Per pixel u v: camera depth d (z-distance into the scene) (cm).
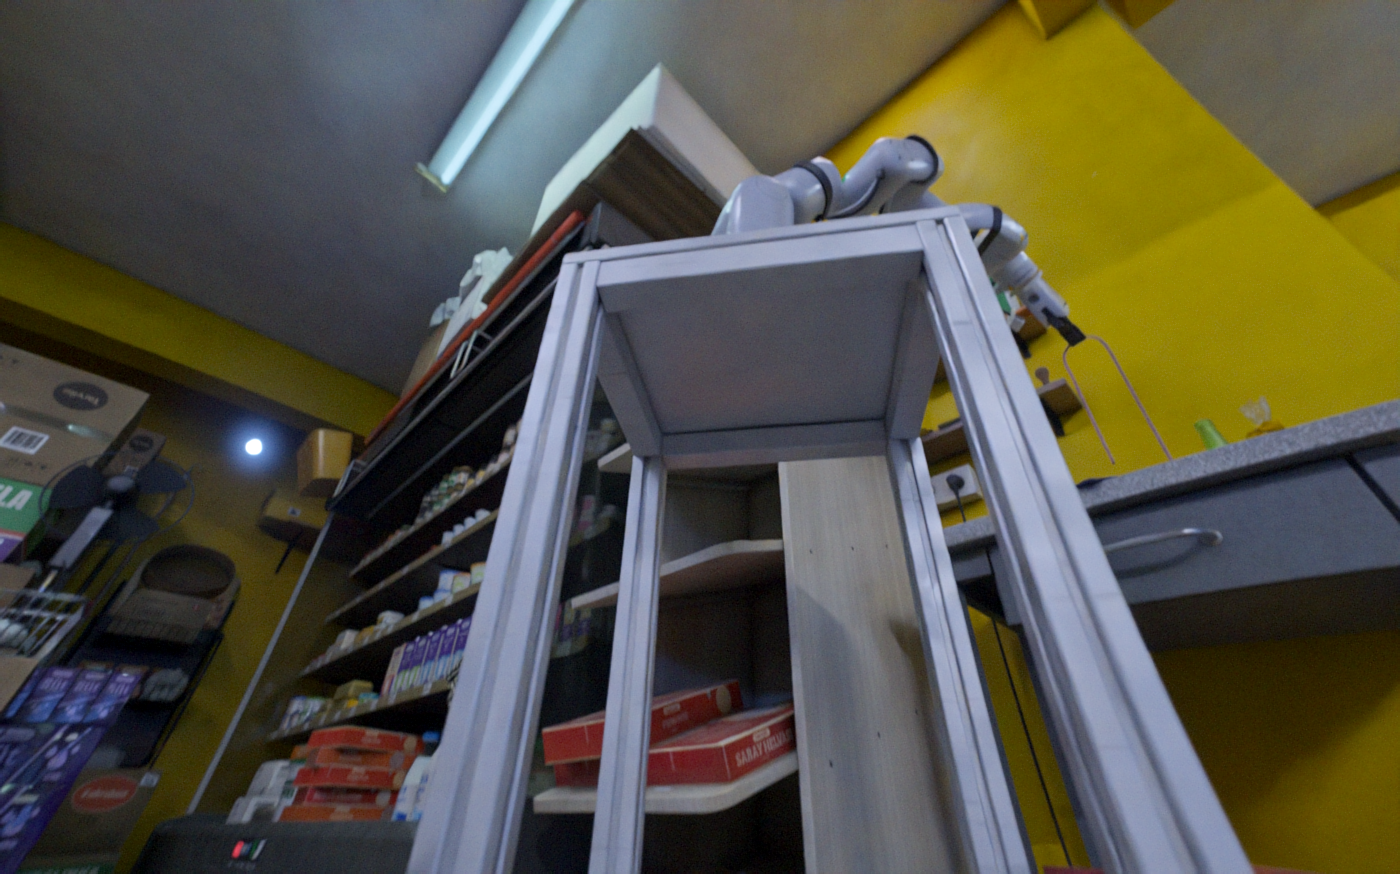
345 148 275.6
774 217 76.7
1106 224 150.2
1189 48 232.5
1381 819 84.2
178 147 279.7
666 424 78.5
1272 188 127.0
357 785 183.1
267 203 301.9
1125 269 141.4
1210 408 116.8
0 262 311.2
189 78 254.1
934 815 97.2
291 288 349.3
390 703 199.1
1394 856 82.5
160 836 255.5
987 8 221.7
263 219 310.0
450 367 266.3
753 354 66.6
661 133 202.0
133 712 333.1
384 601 303.2
